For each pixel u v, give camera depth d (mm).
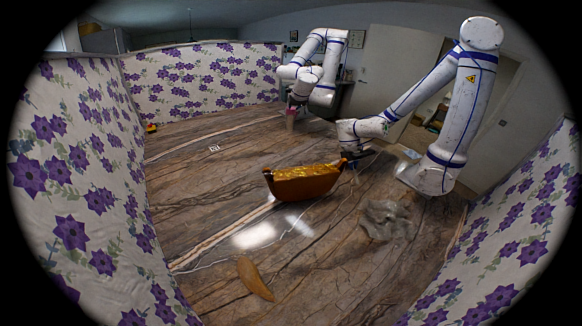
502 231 286
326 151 981
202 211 593
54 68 135
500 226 314
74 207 176
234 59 1125
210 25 3422
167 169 764
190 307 285
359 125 677
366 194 724
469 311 133
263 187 725
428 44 1269
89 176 269
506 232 265
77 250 126
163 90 986
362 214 634
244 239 519
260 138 1053
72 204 174
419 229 566
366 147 1052
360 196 713
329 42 922
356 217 621
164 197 621
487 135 1337
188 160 835
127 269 214
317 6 1939
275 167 838
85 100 307
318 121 1323
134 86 825
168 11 1553
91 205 233
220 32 4128
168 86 989
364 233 561
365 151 742
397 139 2459
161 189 654
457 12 771
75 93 248
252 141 1020
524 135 945
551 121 613
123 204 381
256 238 527
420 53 1410
